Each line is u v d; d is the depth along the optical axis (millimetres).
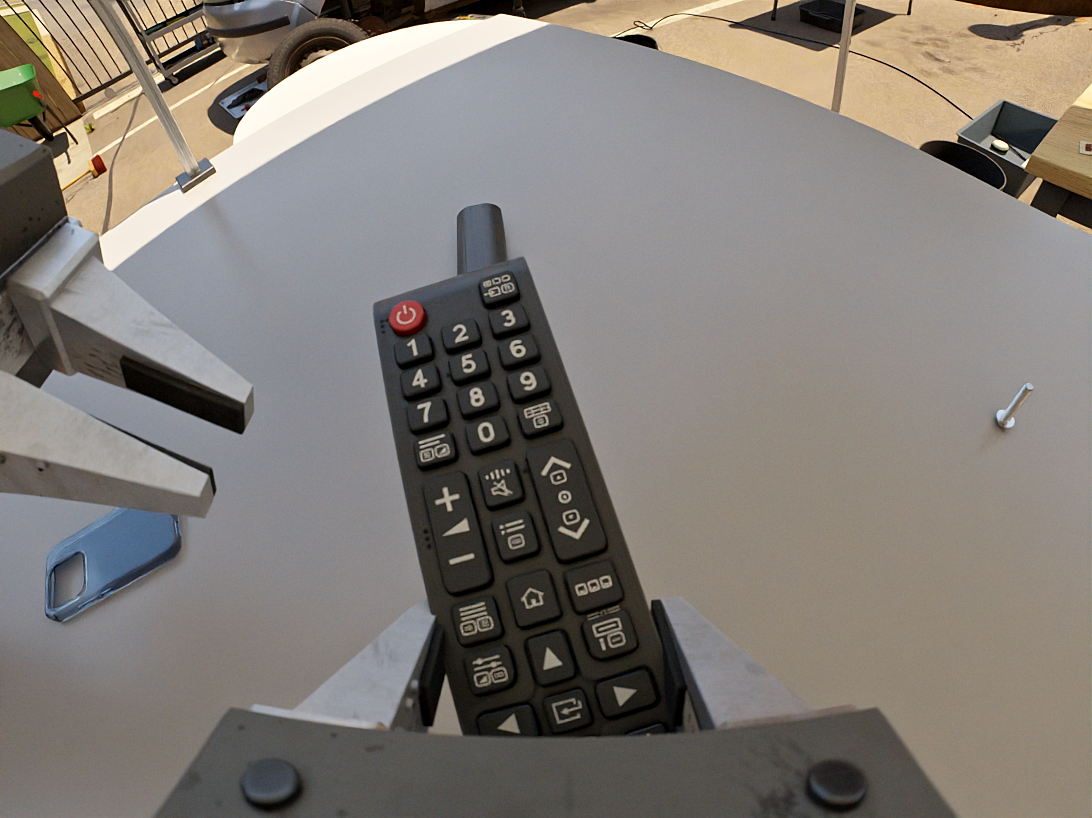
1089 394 373
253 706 76
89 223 2832
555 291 507
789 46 2848
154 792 290
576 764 52
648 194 575
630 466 399
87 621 368
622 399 432
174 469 101
